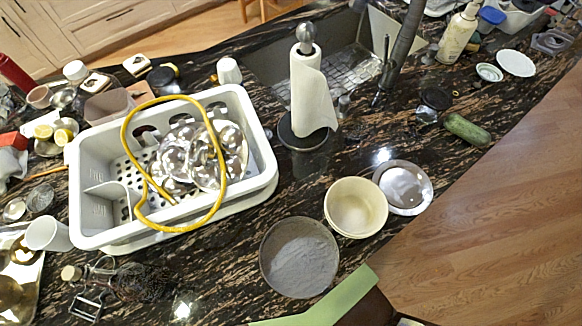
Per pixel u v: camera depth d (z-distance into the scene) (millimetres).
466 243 1512
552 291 1366
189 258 633
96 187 605
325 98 536
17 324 548
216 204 559
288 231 650
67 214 686
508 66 925
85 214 576
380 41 1247
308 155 765
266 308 580
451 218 1586
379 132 801
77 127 811
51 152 780
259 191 710
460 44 860
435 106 740
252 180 595
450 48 884
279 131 782
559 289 1369
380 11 1152
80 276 381
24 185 729
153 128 819
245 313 575
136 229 544
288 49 1128
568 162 1759
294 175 735
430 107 743
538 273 1416
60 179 737
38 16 1778
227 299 589
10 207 692
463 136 765
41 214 686
